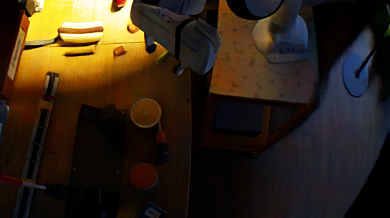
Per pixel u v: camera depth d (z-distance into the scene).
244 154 1.292
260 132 1.075
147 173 0.491
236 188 1.192
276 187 1.091
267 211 1.024
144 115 0.690
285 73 0.705
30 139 0.747
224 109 1.198
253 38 0.800
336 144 1.035
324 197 0.861
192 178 1.317
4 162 0.746
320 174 0.985
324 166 1.001
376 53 1.160
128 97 0.773
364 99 1.063
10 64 0.608
